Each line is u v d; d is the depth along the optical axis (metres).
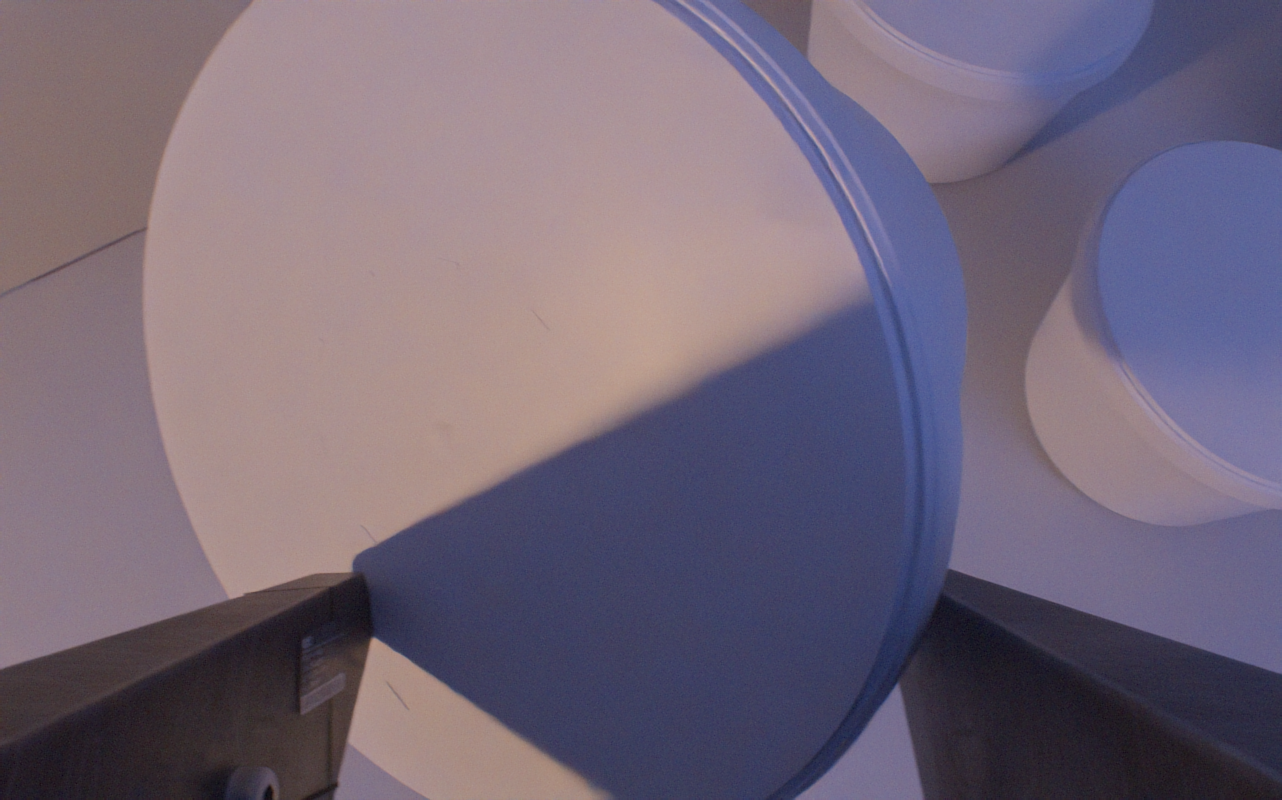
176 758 0.080
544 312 0.108
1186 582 0.328
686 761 0.115
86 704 0.067
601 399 0.107
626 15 0.094
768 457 0.099
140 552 0.314
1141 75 0.406
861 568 0.097
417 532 0.128
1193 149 0.294
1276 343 0.272
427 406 0.121
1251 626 0.324
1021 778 0.085
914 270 0.093
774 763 0.109
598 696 0.119
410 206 0.113
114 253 0.351
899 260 0.090
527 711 0.126
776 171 0.091
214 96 0.125
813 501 0.098
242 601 0.111
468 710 0.132
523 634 0.123
